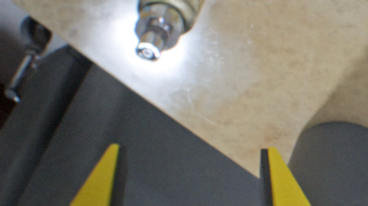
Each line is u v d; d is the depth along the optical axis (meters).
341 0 0.435
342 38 0.456
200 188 1.328
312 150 0.491
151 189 1.226
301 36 0.460
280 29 0.458
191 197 1.302
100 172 0.190
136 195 1.196
